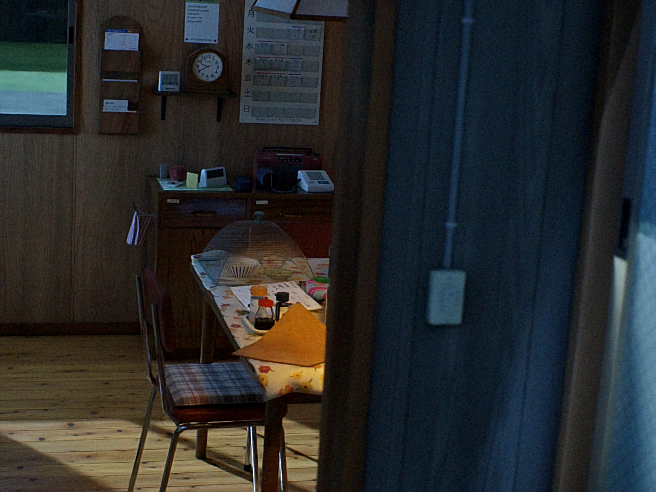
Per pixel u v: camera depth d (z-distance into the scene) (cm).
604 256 169.8
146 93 536.4
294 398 311.1
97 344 541.9
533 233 171.8
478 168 167.5
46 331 548.9
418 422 174.2
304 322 334.4
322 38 549.5
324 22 548.0
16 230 536.1
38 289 544.5
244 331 335.3
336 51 553.0
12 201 532.8
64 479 398.9
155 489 396.0
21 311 544.9
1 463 408.0
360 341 168.5
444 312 169.0
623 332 169.1
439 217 167.8
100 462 414.5
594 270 169.9
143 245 551.7
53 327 549.3
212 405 344.7
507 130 167.3
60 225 540.4
